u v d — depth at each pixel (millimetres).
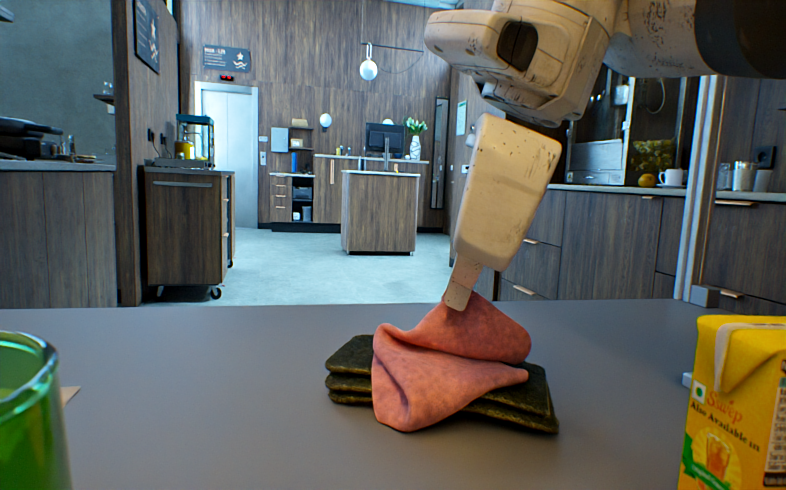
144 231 3574
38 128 1364
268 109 8205
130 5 3185
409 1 8452
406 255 6344
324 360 434
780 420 176
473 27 271
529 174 256
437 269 5468
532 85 299
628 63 352
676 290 764
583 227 2206
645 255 1843
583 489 268
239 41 7936
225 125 8153
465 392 315
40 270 1315
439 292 4338
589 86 311
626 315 649
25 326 481
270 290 4079
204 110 8035
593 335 552
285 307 599
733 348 188
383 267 5414
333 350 460
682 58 303
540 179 255
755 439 181
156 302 3536
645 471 288
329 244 7001
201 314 552
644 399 388
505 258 261
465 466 283
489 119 265
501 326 358
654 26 306
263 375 395
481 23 267
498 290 3020
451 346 359
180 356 426
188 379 380
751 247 1438
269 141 8284
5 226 1139
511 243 258
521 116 369
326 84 8398
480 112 4879
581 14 289
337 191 8216
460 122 5370
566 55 294
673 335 568
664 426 345
